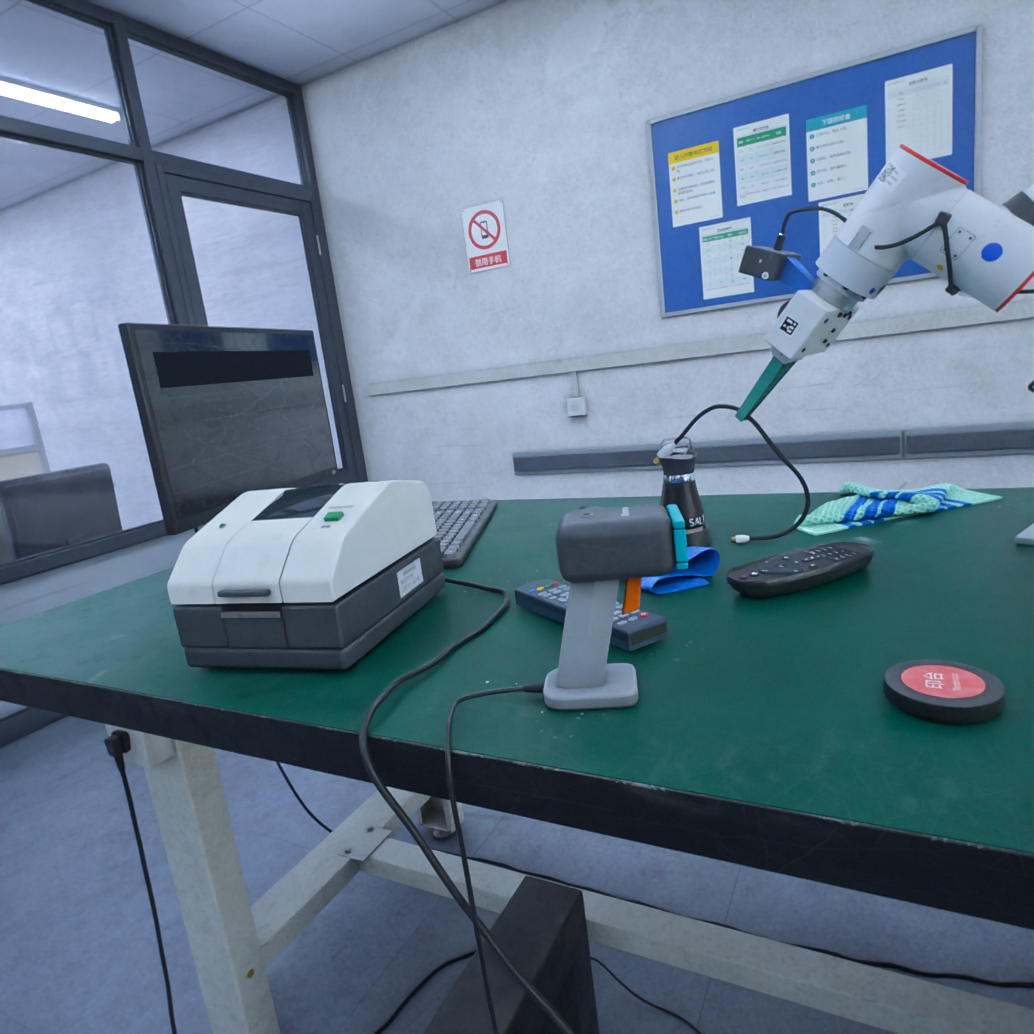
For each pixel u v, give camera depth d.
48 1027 1.278
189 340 1.054
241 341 1.178
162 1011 1.281
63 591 2.651
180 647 0.827
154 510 5.182
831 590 0.748
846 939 1.251
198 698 0.676
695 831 0.443
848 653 0.599
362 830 1.406
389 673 0.678
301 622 0.681
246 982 1.110
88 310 4.980
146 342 0.970
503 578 0.938
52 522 2.773
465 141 3.368
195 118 3.962
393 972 1.302
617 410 3.340
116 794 2.039
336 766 0.590
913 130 2.550
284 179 3.916
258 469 1.199
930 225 0.703
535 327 3.432
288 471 1.287
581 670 0.564
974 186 2.505
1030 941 1.201
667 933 1.069
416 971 1.298
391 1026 1.194
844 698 0.528
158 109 3.783
